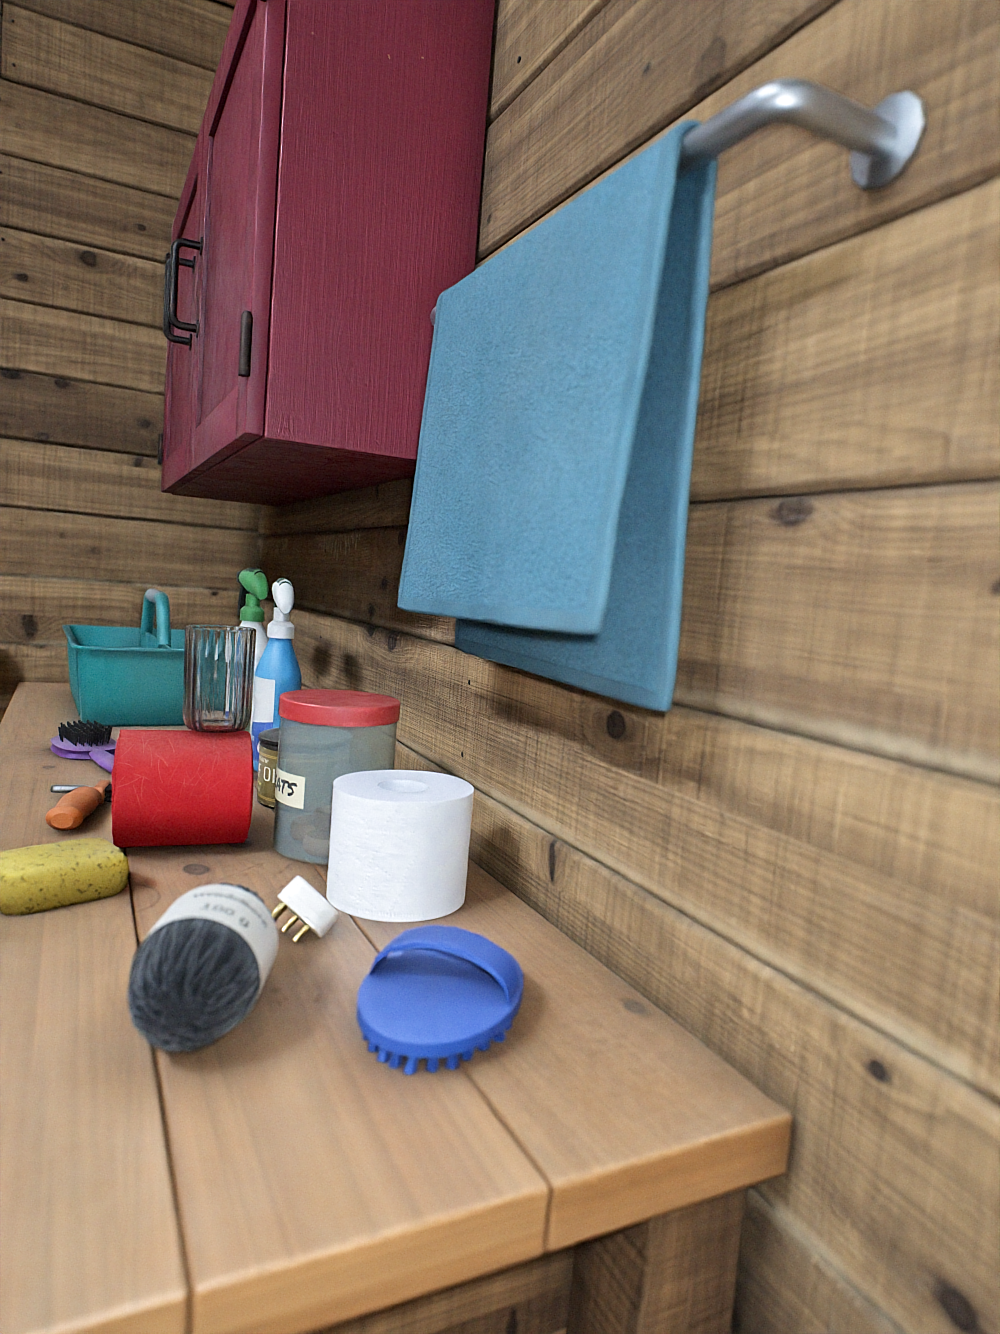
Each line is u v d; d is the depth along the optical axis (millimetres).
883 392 430
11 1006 505
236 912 498
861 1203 428
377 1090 453
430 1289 368
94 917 637
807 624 472
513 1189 387
